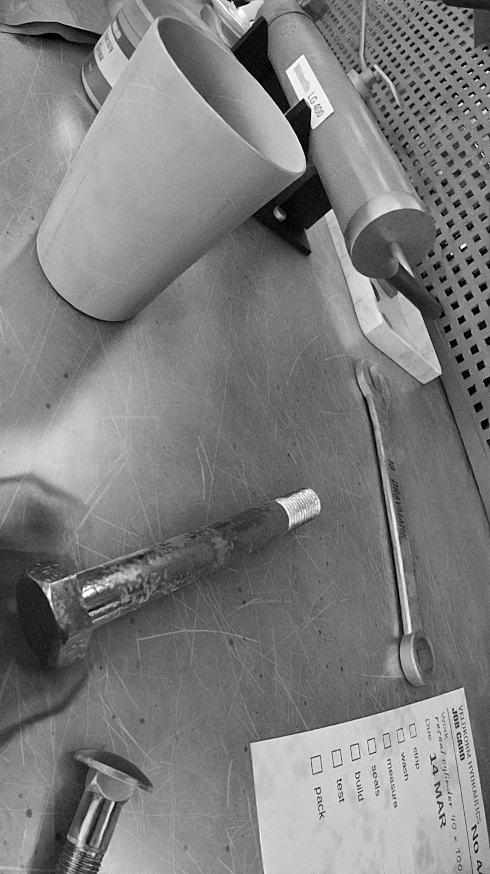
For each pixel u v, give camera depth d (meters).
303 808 0.162
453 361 0.543
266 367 0.271
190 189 0.140
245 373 0.253
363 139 0.285
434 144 0.603
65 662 0.113
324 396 0.309
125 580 0.132
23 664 0.116
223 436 0.220
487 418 0.503
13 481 0.136
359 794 0.187
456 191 0.570
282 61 0.359
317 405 0.297
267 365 0.273
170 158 0.132
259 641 0.185
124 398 0.184
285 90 0.360
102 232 0.155
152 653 0.149
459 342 0.541
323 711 0.194
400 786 0.209
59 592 0.111
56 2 0.239
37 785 0.104
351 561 0.257
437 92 0.610
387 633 0.255
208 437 0.212
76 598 0.114
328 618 0.223
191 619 0.166
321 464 0.273
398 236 0.275
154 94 0.122
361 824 0.179
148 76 0.121
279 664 0.188
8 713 0.108
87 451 0.162
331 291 0.398
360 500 0.290
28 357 0.158
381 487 0.319
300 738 0.177
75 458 0.157
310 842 0.157
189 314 0.237
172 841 0.123
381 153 0.280
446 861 0.209
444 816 0.225
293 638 0.200
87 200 0.150
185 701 0.149
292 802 0.160
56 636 0.108
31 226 0.180
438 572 0.337
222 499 0.203
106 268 0.165
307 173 0.355
